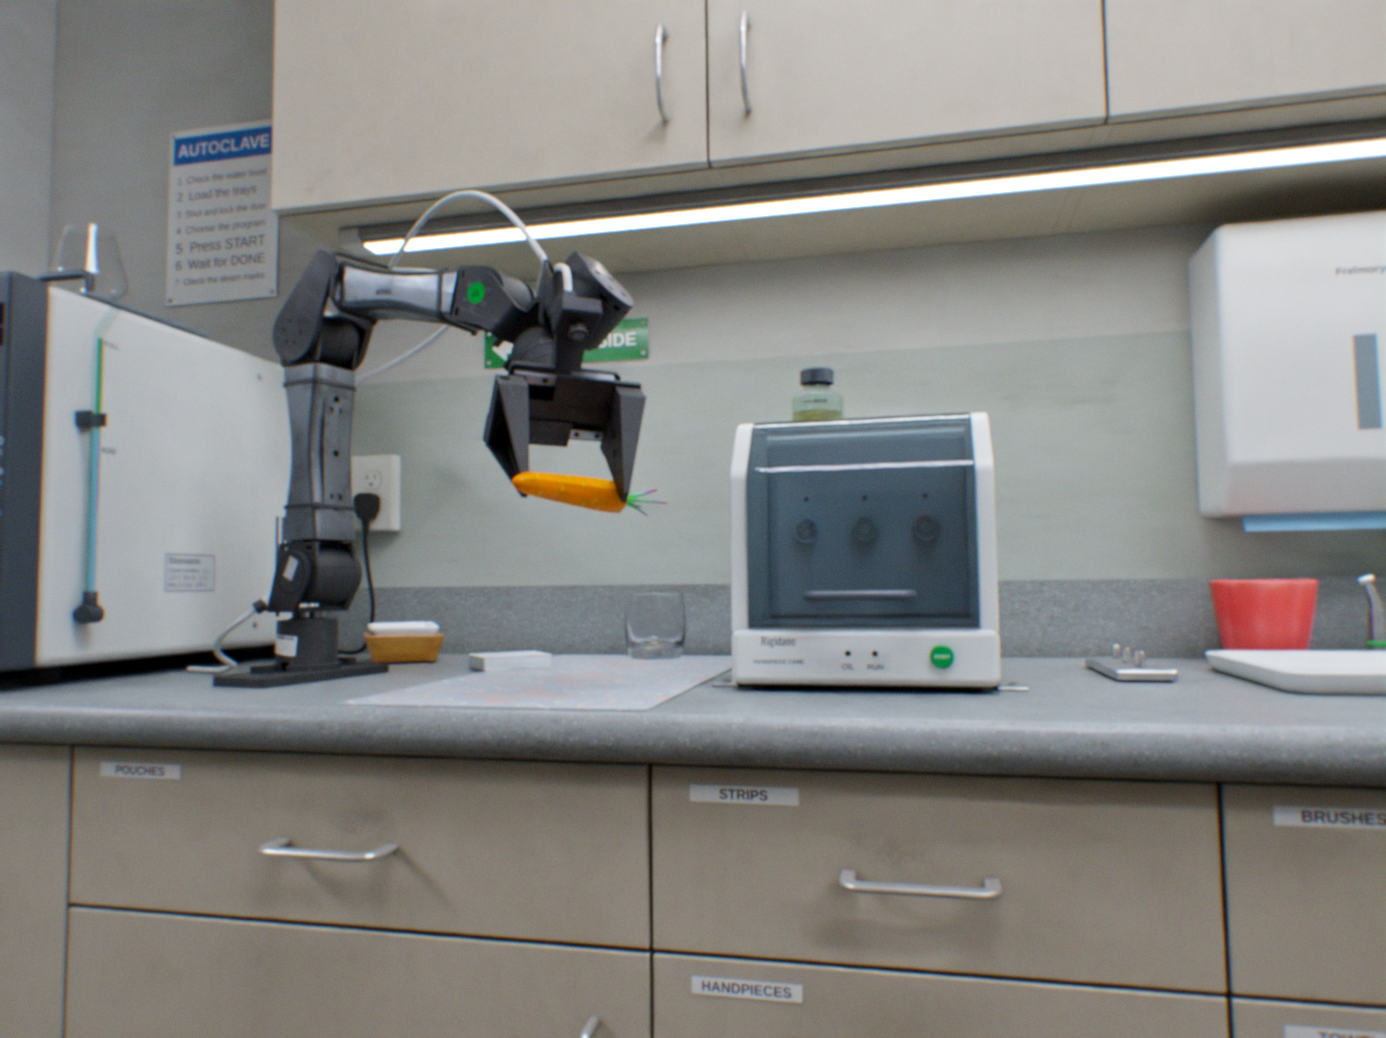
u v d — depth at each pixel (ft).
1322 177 3.623
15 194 5.247
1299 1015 2.098
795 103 3.376
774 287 4.475
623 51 3.538
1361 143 3.184
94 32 5.476
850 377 4.367
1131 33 3.134
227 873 2.724
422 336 4.875
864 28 3.338
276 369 4.394
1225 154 3.271
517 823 2.537
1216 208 3.914
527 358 2.911
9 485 3.072
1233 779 2.106
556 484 2.564
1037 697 2.674
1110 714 2.321
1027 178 3.421
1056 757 2.174
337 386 3.464
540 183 3.605
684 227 4.056
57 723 2.795
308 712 2.629
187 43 5.324
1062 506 4.124
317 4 3.853
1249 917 2.133
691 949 2.410
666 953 2.434
